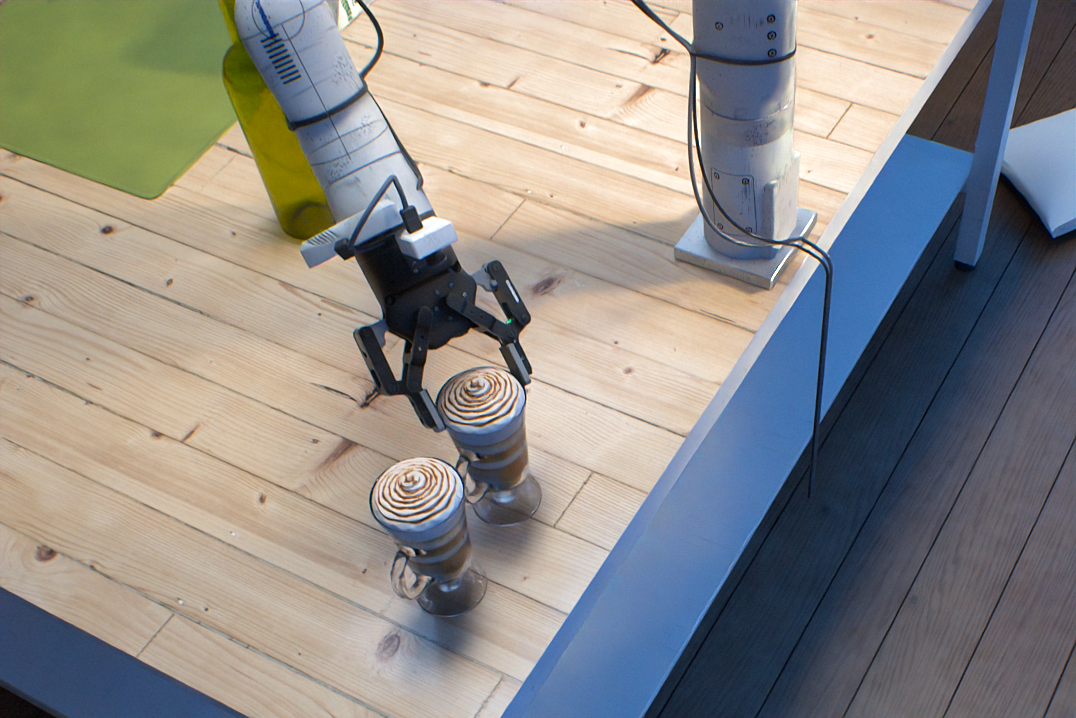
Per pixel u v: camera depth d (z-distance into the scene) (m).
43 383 1.270
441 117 1.462
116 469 1.205
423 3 1.586
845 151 1.396
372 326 0.992
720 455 1.858
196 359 1.276
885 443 2.150
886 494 2.093
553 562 1.123
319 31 0.899
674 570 1.754
